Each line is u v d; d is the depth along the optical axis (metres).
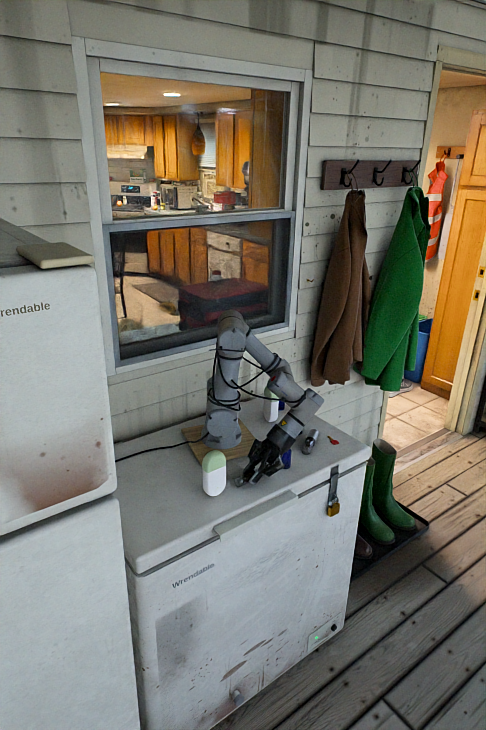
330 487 1.515
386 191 2.040
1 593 0.776
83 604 0.883
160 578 1.205
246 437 1.601
